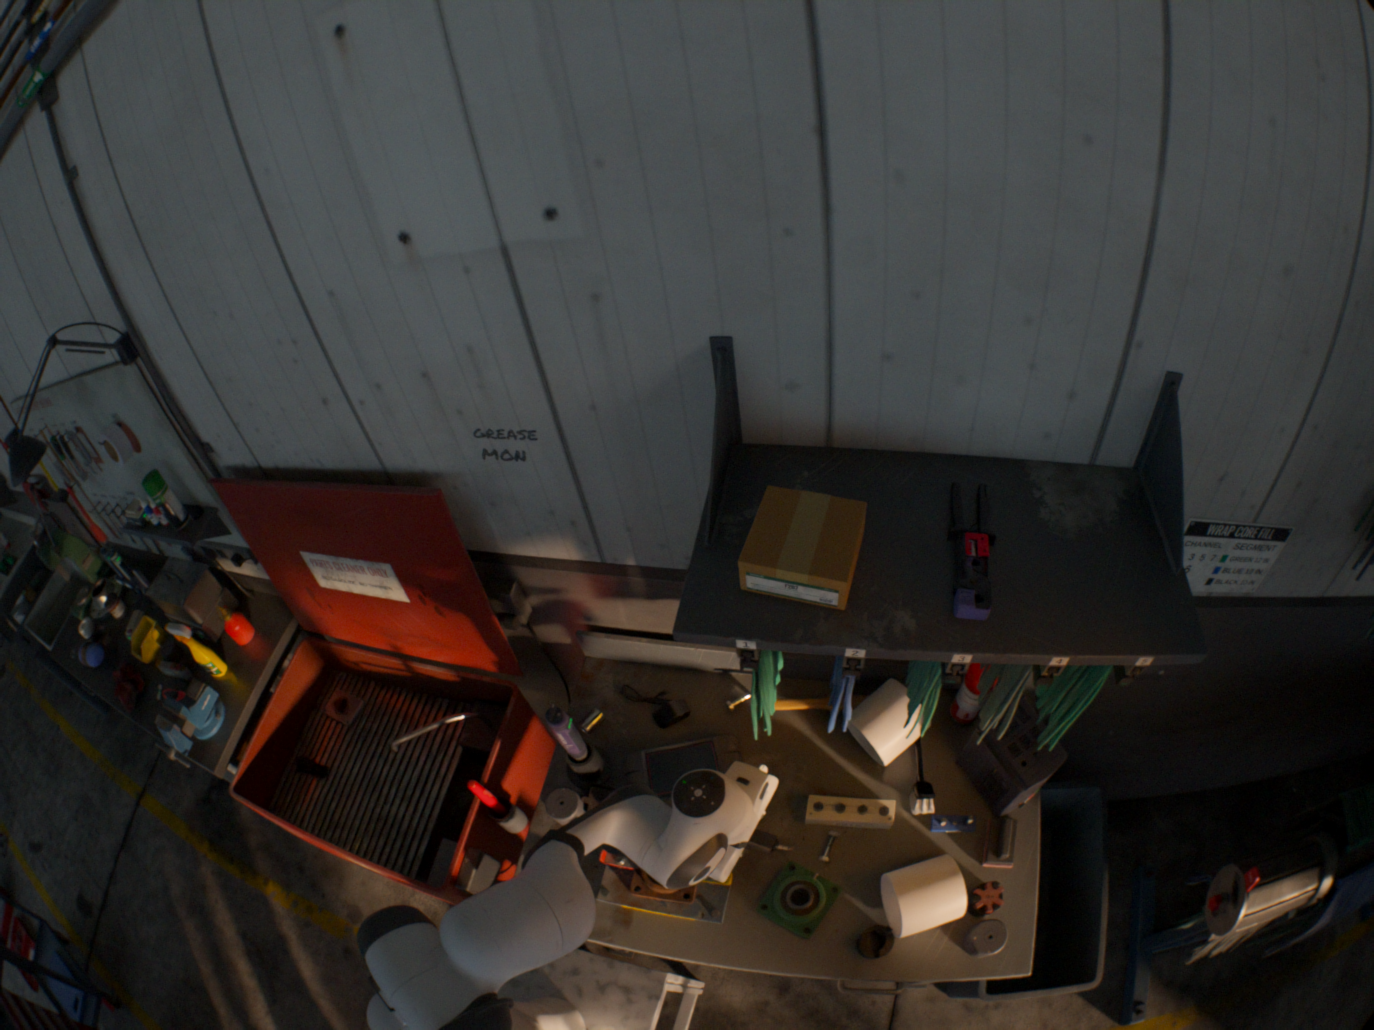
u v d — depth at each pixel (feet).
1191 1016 3.146
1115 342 2.147
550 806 3.762
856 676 2.386
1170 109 1.363
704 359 2.771
